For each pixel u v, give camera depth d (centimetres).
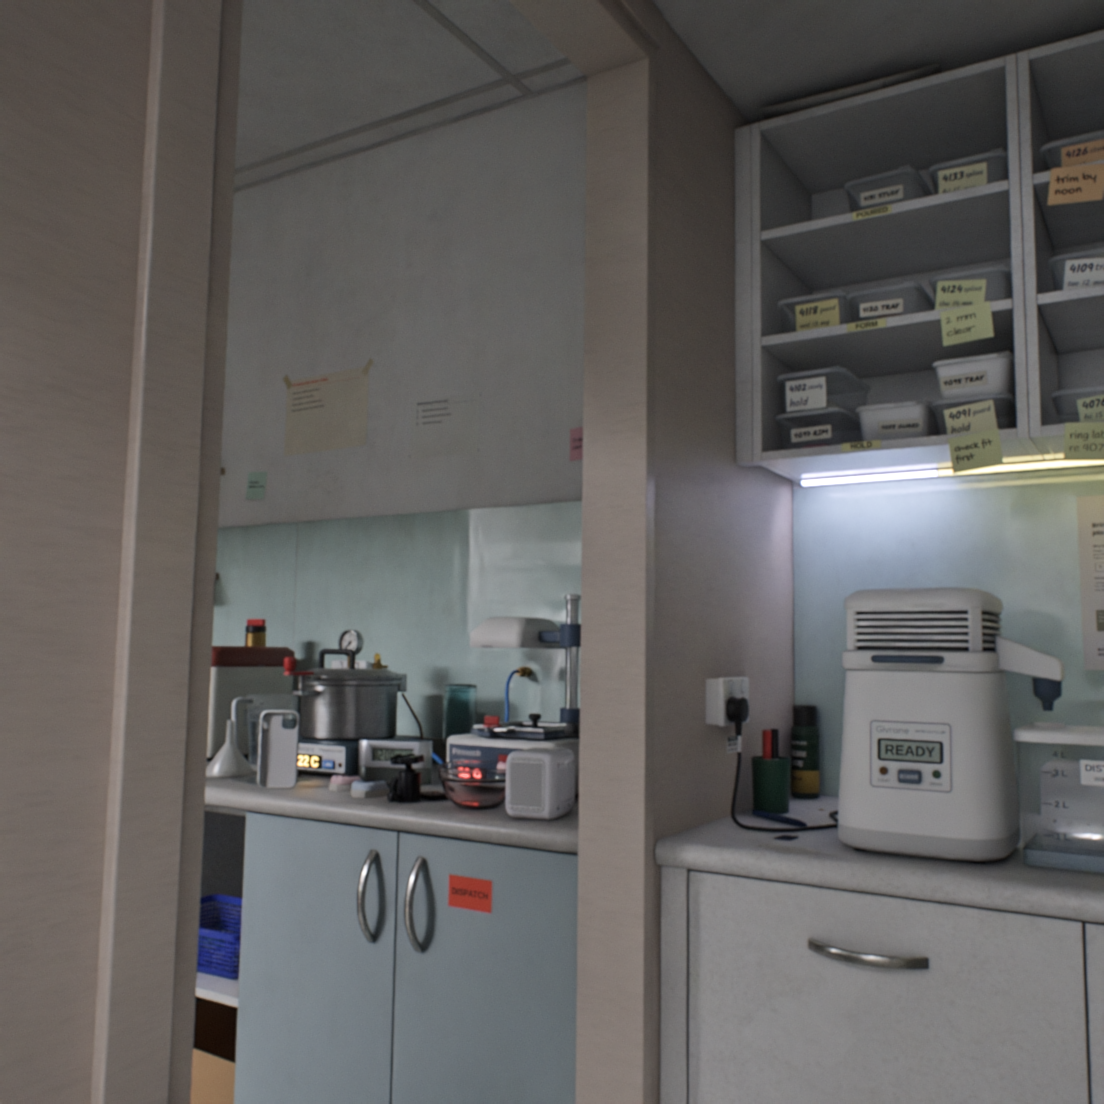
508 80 240.7
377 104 252.7
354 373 270.2
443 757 240.9
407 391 260.1
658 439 152.9
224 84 84.3
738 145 184.3
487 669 238.7
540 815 161.6
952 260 188.3
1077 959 119.3
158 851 74.8
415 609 251.5
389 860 173.7
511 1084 157.4
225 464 293.2
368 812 174.5
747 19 161.0
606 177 156.4
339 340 274.2
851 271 194.4
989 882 123.8
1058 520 178.9
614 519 150.1
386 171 271.1
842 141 185.9
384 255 268.6
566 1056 152.9
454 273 255.7
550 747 181.3
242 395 292.2
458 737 192.3
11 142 68.9
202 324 80.1
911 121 178.6
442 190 260.3
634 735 145.2
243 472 289.0
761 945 138.8
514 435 241.6
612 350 153.0
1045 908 119.9
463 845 166.1
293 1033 181.2
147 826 74.1
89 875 71.6
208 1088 202.1
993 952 124.0
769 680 189.2
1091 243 179.9
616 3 146.1
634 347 151.1
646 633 146.0
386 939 172.4
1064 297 153.8
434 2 212.5
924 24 161.7
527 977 157.7
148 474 75.4
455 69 237.0
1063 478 179.1
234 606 284.9
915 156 191.1
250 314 293.6
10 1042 66.4
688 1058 143.4
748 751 178.8
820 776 196.2
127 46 77.0
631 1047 141.0
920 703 136.7
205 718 80.0
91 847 71.8
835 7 157.7
